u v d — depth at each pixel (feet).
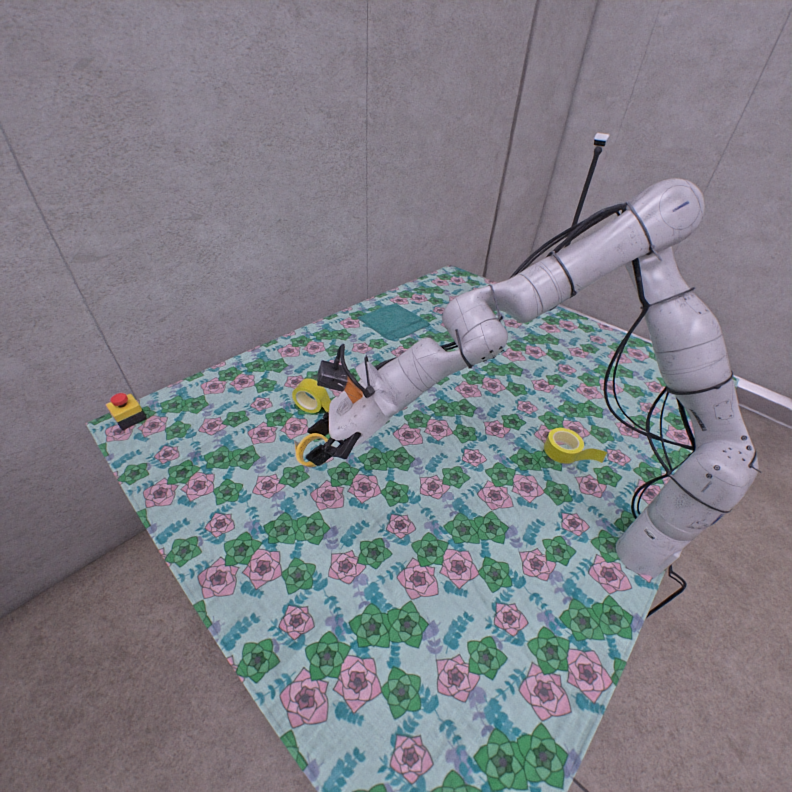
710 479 1.896
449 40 4.829
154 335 4.041
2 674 3.768
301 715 1.873
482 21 5.037
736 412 1.912
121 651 4.067
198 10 2.934
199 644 4.192
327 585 2.382
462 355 1.773
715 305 7.561
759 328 7.219
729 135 6.260
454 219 6.823
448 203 6.485
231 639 2.116
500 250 8.569
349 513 2.780
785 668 4.216
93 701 3.693
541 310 1.790
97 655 4.013
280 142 3.992
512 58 5.810
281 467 3.061
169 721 3.637
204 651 4.143
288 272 4.893
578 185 8.288
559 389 3.985
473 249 7.756
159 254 3.687
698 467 1.936
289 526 2.675
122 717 3.620
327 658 2.077
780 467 6.619
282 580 2.389
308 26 3.589
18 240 2.848
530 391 3.938
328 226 4.983
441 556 2.566
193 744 3.517
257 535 2.610
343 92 4.200
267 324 5.056
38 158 2.700
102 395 3.933
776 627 4.568
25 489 3.774
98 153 2.955
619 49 6.703
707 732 3.759
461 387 3.935
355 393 1.969
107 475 4.403
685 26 5.971
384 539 2.640
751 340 7.398
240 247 4.264
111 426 3.293
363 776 1.708
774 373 7.368
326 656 2.084
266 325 5.053
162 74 2.992
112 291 3.538
